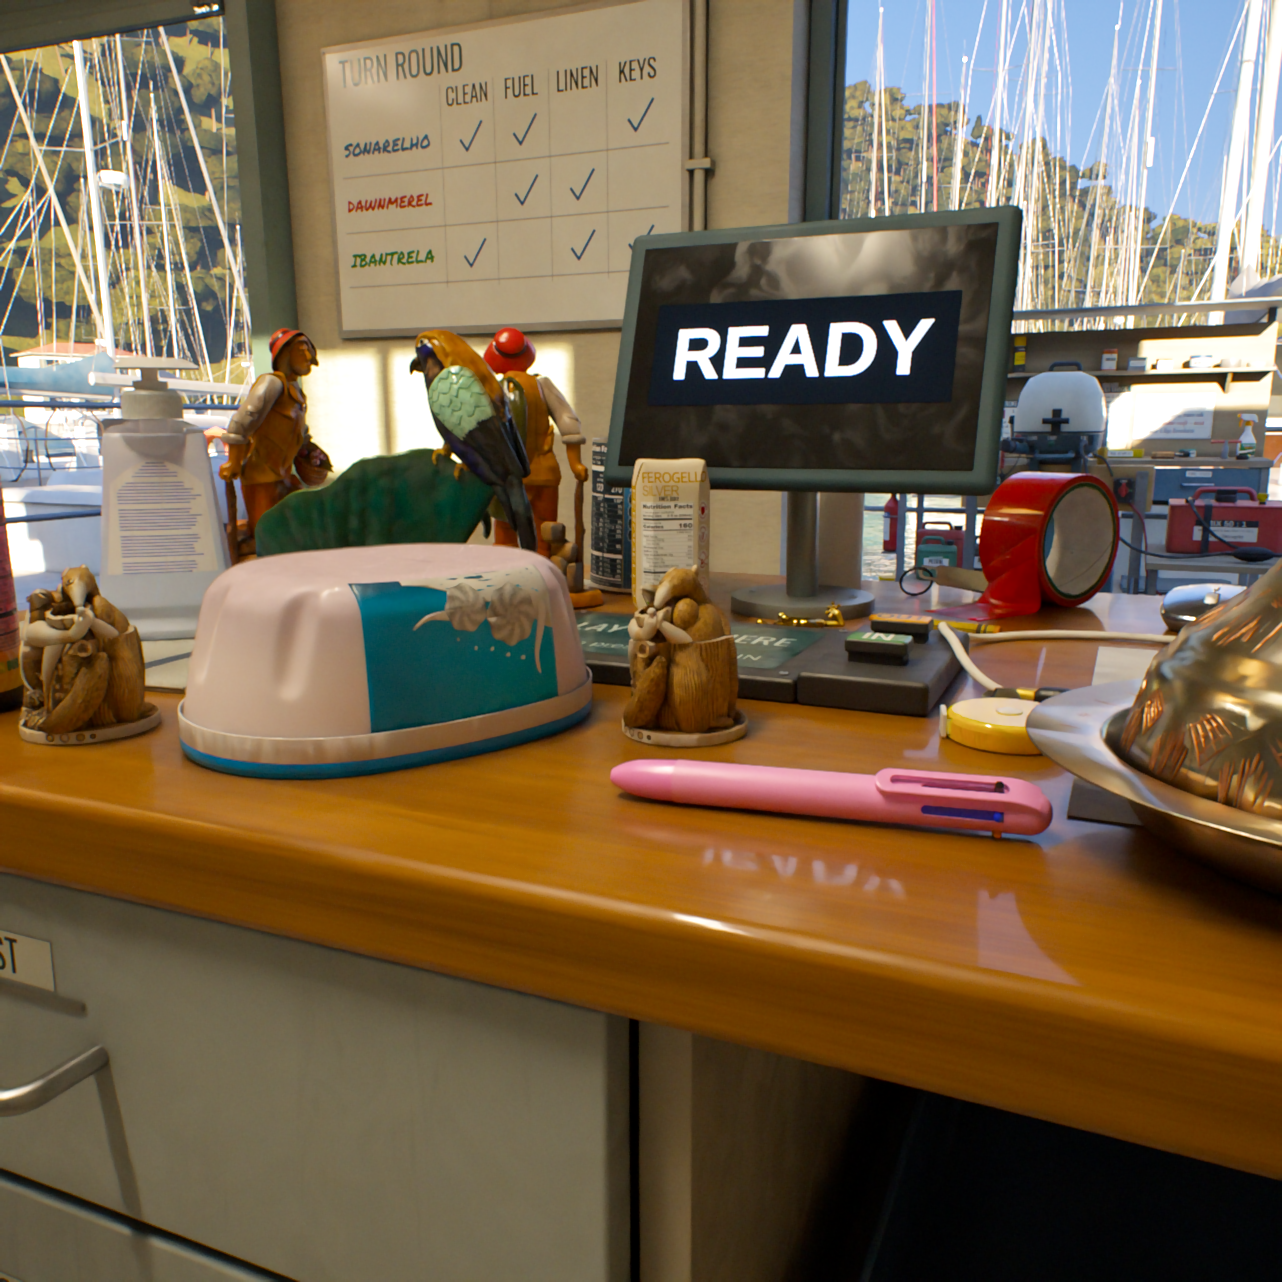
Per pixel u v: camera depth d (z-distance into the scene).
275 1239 0.396
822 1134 0.505
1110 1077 0.251
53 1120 0.437
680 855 0.332
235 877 0.356
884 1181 0.617
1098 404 3.999
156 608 0.641
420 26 2.135
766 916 0.291
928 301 0.674
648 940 0.296
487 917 0.317
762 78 1.888
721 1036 0.292
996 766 0.416
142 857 0.372
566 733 0.461
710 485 0.718
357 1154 0.372
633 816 0.364
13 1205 0.457
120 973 0.406
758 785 0.362
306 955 0.366
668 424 0.733
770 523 2.020
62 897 0.412
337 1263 0.385
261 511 0.759
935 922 0.288
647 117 1.966
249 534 0.766
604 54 1.979
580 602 0.762
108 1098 0.421
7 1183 0.459
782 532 2.025
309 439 0.797
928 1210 0.587
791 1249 0.465
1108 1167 0.624
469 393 0.606
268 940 0.372
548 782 0.399
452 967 0.326
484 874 0.320
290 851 0.345
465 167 2.131
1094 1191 0.604
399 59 2.149
